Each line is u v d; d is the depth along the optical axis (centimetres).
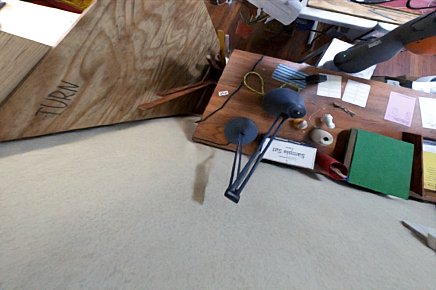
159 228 19.7
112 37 38.9
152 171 31.9
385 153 49.1
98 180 25.6
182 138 58.2
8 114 26.6
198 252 17.9
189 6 66.0
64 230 16.8
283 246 21.5
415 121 59.6
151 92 63.2
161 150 43.1
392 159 48.7
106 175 27.3
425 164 54.1
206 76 101.8
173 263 16.2
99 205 20.9
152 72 59.0
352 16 76.8
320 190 42.1
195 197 27.2
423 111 60.8
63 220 17.8
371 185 46.3
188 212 23.4
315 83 63.3
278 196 34.0
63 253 14.8
